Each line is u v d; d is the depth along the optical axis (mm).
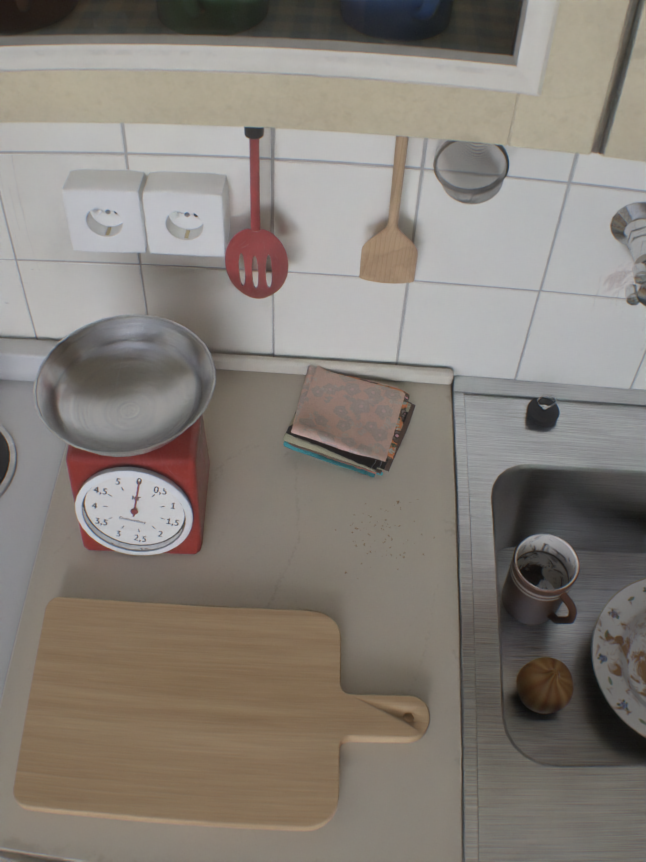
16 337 1110
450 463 1043
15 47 464
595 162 866
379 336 1078
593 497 1082
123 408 871
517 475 1054
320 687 853
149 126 864
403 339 1079
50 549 951
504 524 1117
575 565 1040
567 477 1058
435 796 804
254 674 858
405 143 819
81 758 796
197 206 898
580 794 808
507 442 1067
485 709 861
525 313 1034
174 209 902
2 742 815
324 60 465
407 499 1011
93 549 948
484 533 988
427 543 976
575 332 1052
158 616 892
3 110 500
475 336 1068
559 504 1095
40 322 1087
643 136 492
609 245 947
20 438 1066
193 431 894
